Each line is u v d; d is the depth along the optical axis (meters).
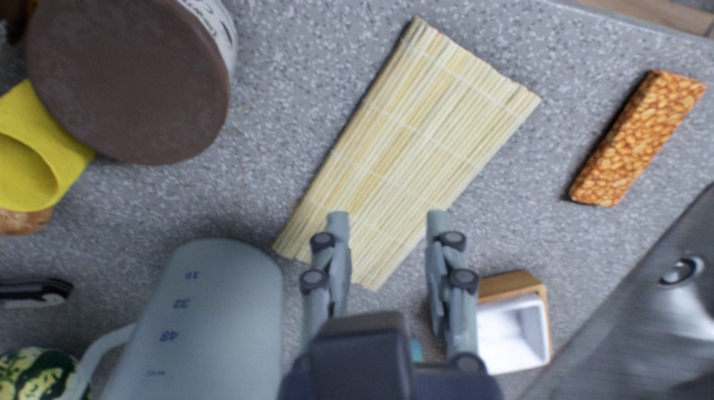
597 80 0.341
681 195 0.412
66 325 0.503
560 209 0.418
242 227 0.421
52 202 0.300
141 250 0.436
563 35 0.319
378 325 0.108
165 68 0.242
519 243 0.444
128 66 0.241
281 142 0.366
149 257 0.442
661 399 0.714
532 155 0.381
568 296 0.496
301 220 0.405
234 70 0.314
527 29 0.316
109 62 0.239
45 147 0.281
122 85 0.247
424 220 0.409
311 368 0.104
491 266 0.463
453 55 0.315
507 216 0.422
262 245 0.436
